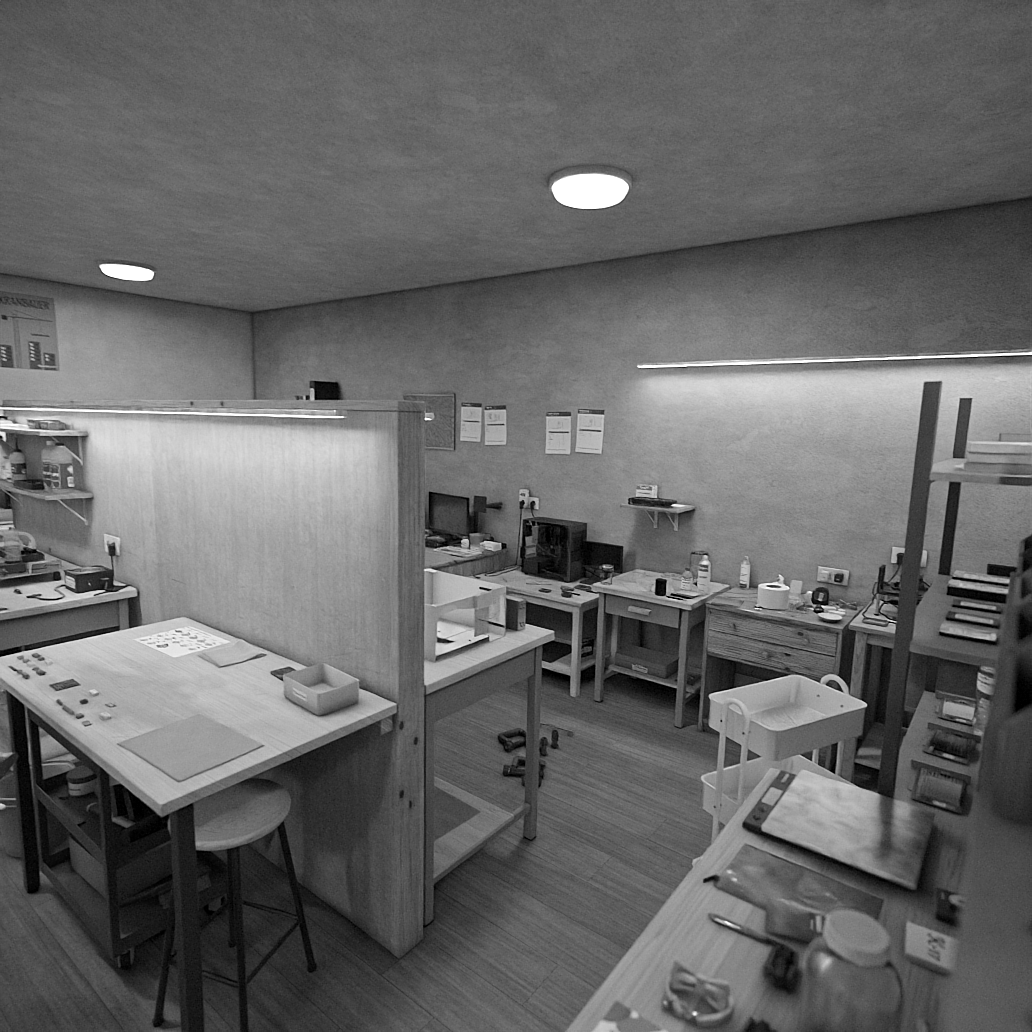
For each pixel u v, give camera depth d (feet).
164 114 7.723
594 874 8.228
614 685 14.145
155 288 18.638
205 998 6.368
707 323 12.934
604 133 7.934
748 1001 3.053
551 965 6.842
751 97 6.987
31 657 7.409
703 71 6.495
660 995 3.073
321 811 7.507
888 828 4.234
